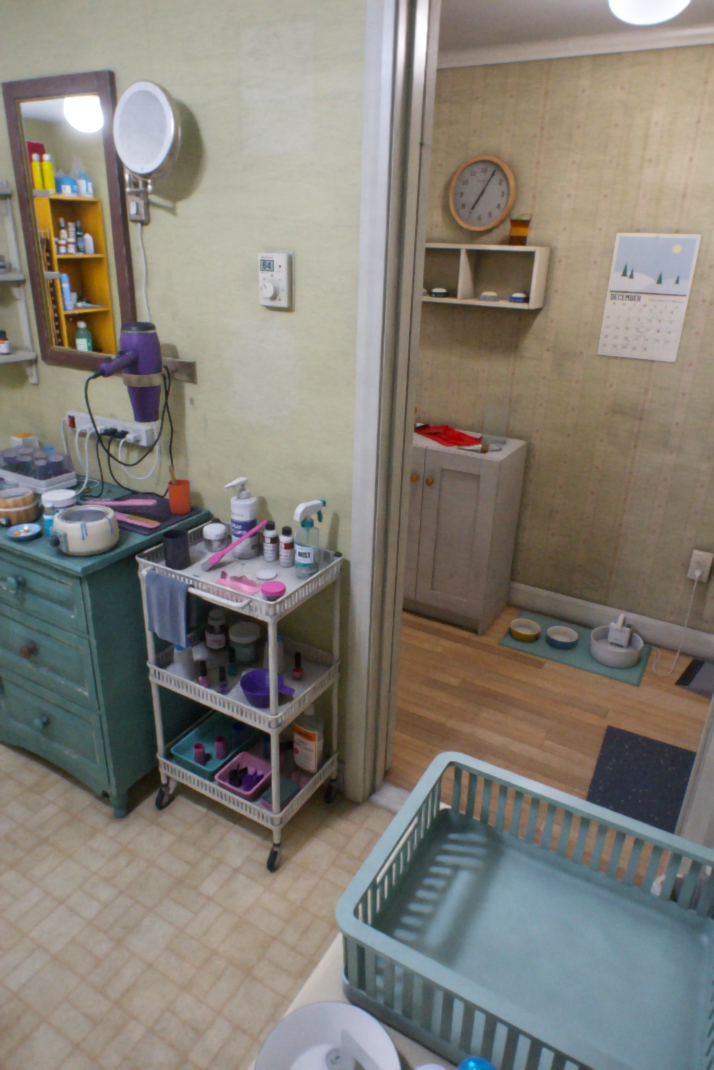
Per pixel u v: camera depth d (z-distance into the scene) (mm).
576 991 631
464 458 2699
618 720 2449
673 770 2207
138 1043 1434
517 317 2770
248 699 1740
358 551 1747
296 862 1858
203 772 1931
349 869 1842
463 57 2542
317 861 1863
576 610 3036
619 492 2789
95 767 1922
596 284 2583
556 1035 503
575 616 3048
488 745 2309
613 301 2569
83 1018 1477
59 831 1932
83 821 1966
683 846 664
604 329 2616
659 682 2669
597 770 2197
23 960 1590
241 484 1783
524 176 2588
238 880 1801
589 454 2801
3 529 1808
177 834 1933
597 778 2164
